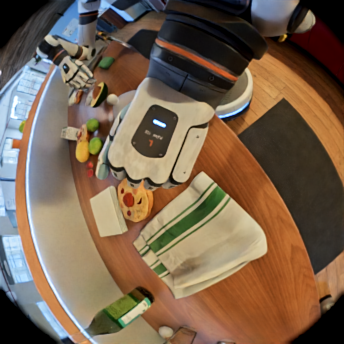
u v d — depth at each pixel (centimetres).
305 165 66.0
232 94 71.6
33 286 155.8
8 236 190.6
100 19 206.8
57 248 27.9
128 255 31.5
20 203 23.1
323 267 40.4
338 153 49.0
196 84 6.4
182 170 11.5
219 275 18.0
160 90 8.1
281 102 75.2
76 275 26.7
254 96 86.8
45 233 27.4
